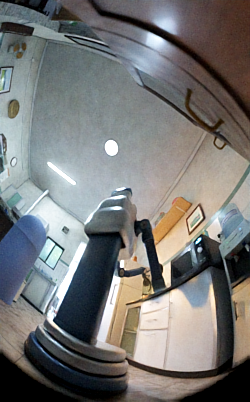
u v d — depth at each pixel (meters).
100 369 0.140
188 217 1.858
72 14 0.394
